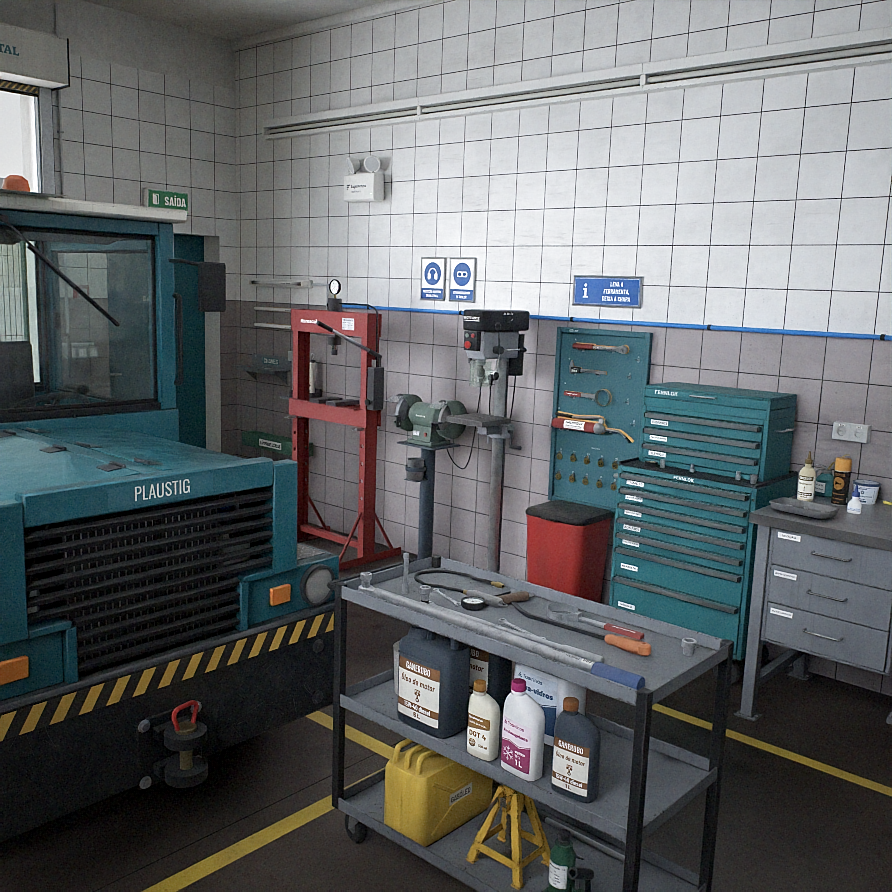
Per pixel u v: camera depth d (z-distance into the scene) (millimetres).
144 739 2701
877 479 4040
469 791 2760
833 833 3023
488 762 2469
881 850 2939
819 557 3566
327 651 3219
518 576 5451
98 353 6239
